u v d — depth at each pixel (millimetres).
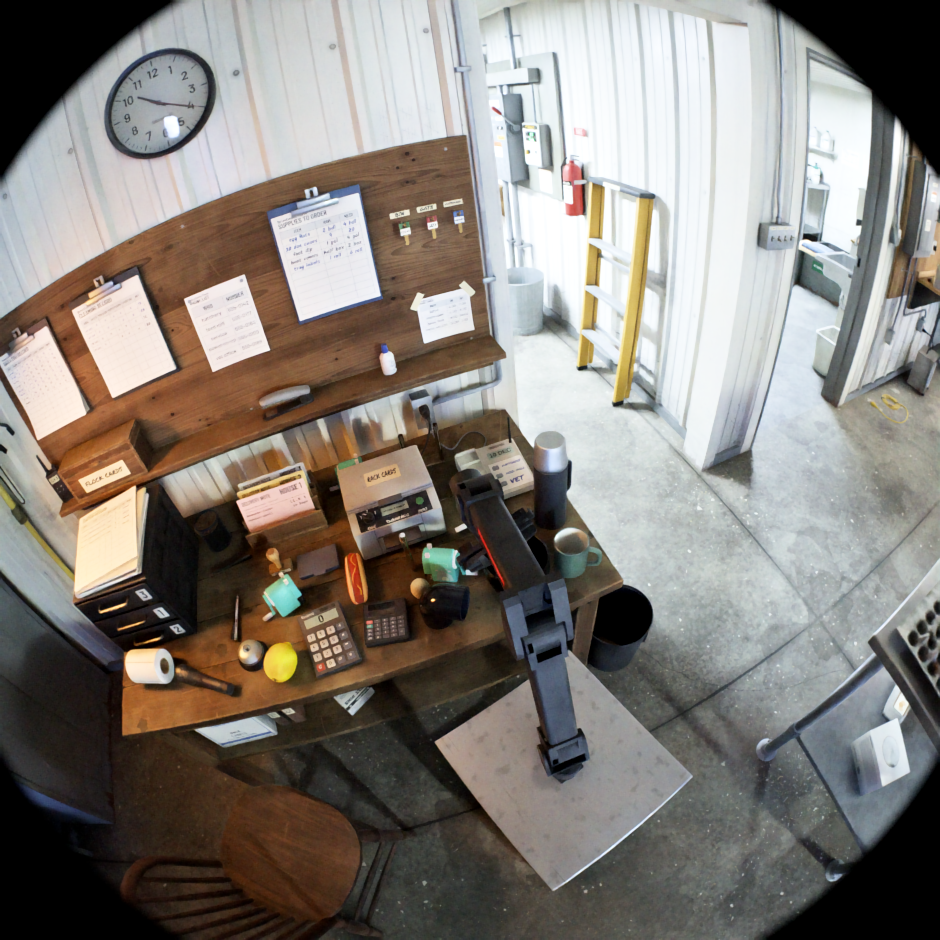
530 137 2601
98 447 1066
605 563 1122
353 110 901
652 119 1715
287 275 1080
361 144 962
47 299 832
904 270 1897
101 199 778
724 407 2053
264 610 1125
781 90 1074
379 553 1195
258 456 1426
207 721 910
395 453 1274
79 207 766
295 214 982
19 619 1229
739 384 2029
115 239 862
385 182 1028
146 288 955
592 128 2138
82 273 847
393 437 1571
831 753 1012
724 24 971
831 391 2518
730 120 1240
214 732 1103
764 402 2148
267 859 902
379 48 814
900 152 1383
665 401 2584
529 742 842
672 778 736
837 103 3375
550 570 1129
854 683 848
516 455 1368
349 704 1244
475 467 1352
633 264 2173
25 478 1089
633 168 2026
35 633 1303
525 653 642
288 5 662
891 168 1414
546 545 1183
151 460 1189
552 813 729
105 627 950
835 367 2421
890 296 2030
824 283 3599
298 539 1286
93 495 1113
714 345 1902
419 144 989
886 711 1003
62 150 647
